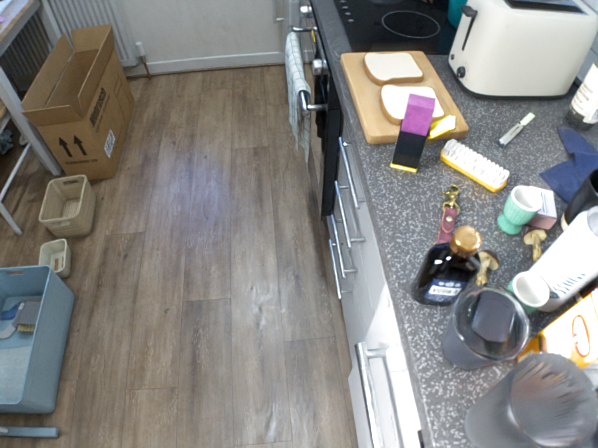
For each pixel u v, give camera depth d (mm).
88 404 1247
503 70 713
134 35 2174
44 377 1193
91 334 1399
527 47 672
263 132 2060
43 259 1527
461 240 404
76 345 1371
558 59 696
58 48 1764
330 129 1051
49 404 1197
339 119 1025
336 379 1321
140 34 2175
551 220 565
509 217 553
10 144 2000
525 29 644
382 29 933
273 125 2093
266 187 1832
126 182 1851
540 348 414
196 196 1799
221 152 1970
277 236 1670
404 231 581
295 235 1674
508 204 547
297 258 1607
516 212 535
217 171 1892
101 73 1751
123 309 1464
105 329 1413
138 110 2181
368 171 652
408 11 999
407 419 593
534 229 542
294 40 1241
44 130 1581
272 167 1908
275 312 1467
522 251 560
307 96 1140
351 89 764
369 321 898
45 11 1742
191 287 1525
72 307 1452
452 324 410
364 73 786
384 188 630
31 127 1635
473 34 712
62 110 1480
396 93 725
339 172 1147
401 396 621
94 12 1934
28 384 1096
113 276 1548
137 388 1289
